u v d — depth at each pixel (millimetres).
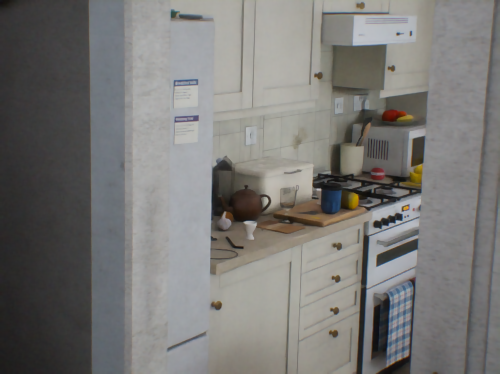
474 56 1621
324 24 4036
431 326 1752
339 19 3986
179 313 3002
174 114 2838
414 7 4726
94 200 2362
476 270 1691
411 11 4707
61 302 2500
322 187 3830
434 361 1760
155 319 2414
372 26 4078
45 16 2369
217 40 3485
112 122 2281
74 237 2430
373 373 4272
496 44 1606
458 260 1697
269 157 4227
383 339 4240
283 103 3888
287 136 4491
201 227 3029
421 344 1771
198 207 3001
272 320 3583
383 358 4334
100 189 2343
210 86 2960
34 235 2528
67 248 2453
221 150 4083
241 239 3491
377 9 4410
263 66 3734
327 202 3824
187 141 2905
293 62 3917
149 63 2255
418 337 1773
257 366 3545
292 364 3736
